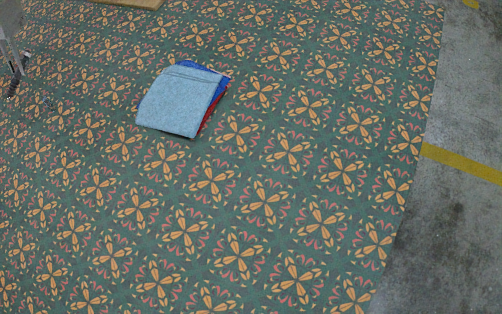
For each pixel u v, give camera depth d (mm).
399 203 628
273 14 872
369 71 763
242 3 904
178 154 727
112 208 692
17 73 639
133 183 711
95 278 631
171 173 711
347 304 563
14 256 666
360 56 784
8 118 846
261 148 711
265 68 796
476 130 1642
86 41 925
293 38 828
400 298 1357
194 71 790
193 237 649
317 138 706
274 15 870
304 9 869
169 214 673
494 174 1524
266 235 635
